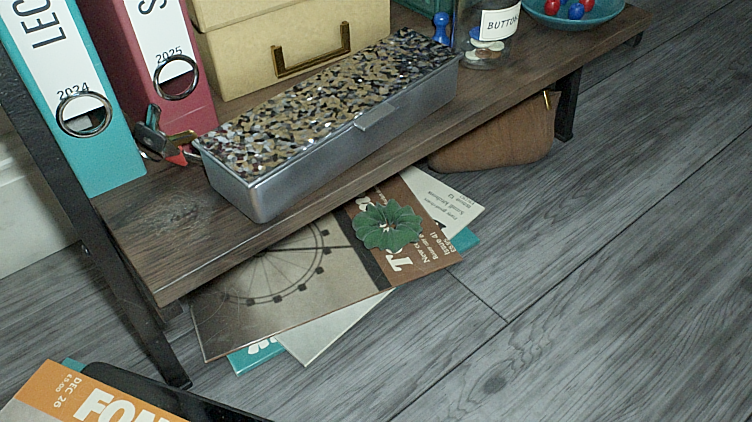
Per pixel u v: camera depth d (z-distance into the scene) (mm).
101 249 391
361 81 415
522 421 483
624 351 526
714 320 546
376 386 508
